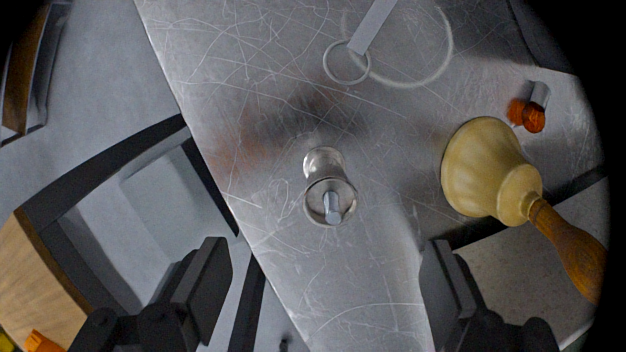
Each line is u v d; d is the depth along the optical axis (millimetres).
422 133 180
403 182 198
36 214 230
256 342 1509
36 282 243
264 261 237
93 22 759
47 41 768
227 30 155
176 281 93
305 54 162
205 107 181
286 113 181
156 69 875
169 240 908
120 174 915
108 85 898
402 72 162
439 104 169
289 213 215
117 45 820
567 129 157
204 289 90
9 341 1854
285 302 257
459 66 153
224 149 194
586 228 137
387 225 215
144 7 144
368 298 251
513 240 180
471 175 167
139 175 804
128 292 1407
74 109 939
